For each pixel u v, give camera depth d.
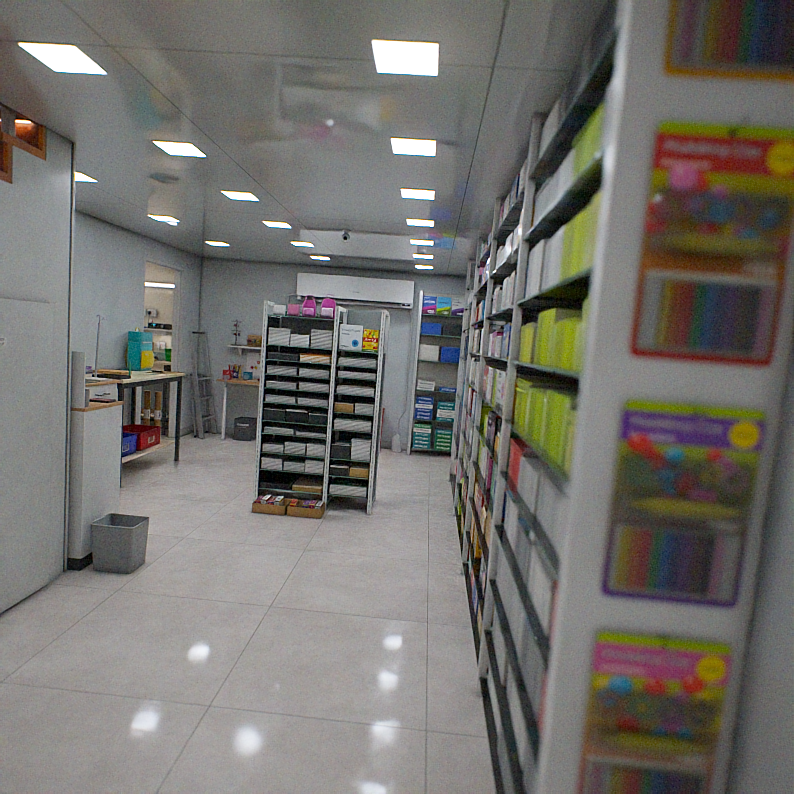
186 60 1.877
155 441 5.511
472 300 4.989
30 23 1.717
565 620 0.968
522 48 1.637
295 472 4.529
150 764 1.796
